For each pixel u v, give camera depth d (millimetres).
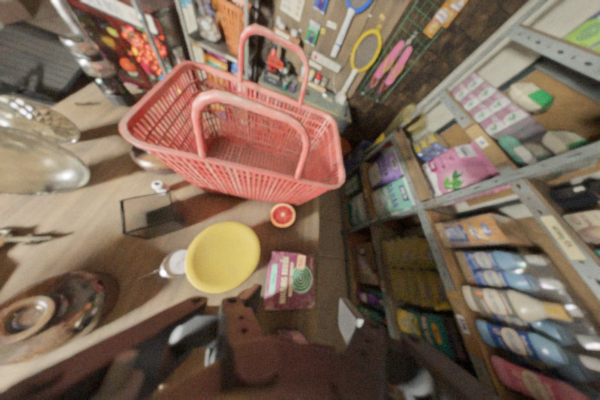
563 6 771
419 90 1366
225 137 499
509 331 542
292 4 961
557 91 731
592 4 694
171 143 305
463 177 845
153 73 1243
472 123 753
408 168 1032
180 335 67
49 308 198
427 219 858
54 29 1315
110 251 289
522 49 878
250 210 428
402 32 1049
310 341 339
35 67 1176
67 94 1288
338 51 1150
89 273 243
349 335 90
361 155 1727
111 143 377
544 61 785
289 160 570
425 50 1123
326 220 1670
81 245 279
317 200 535
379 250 1132
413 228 1253
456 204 1012
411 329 844
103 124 391
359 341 55
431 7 934
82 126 371
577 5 732
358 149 1756
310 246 444
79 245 278
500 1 904
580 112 662
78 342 232
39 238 258
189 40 942
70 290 221
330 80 1330
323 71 1274
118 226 310
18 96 929
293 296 332
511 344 530
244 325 54
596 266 415
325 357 52
